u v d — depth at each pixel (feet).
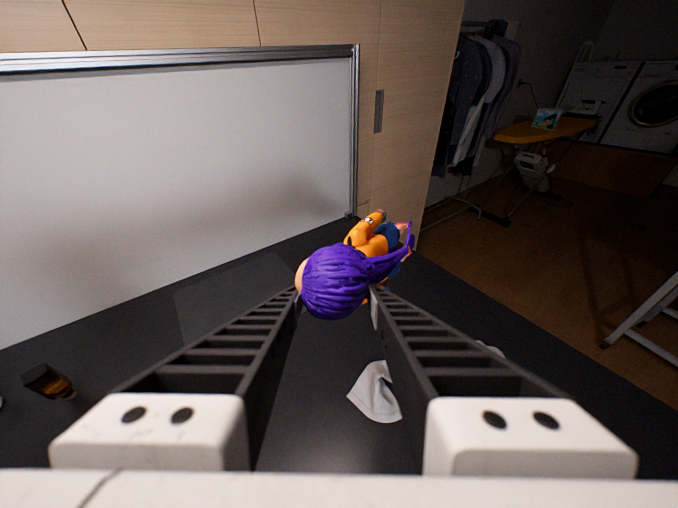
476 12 6.461
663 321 5.421
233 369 0.227
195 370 0.226
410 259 3.255
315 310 0.450
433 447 0.179
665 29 9.406
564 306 5.854
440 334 0.310
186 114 2.382
